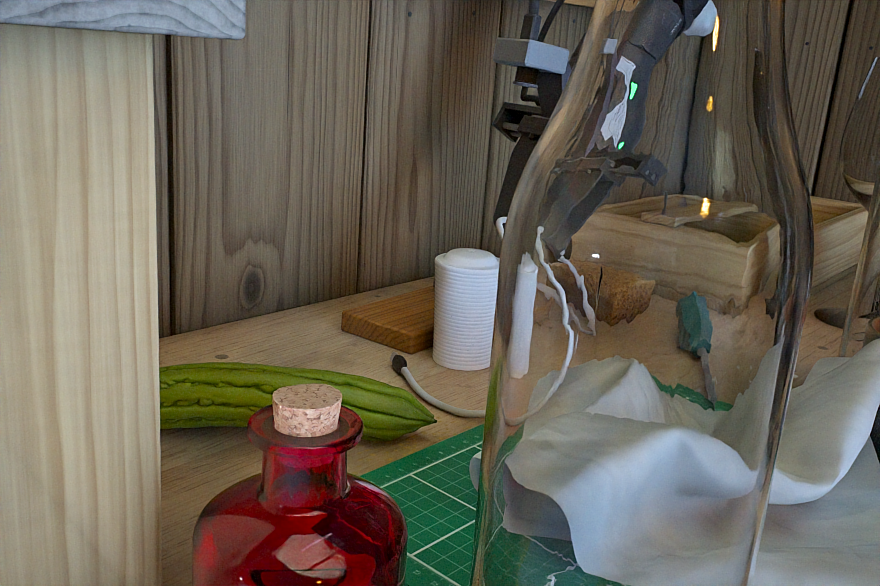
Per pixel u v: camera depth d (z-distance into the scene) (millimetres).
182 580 341
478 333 575
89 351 267
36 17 206
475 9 779
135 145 260
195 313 625
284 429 262
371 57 699
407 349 603
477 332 575
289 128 650
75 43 241
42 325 255
